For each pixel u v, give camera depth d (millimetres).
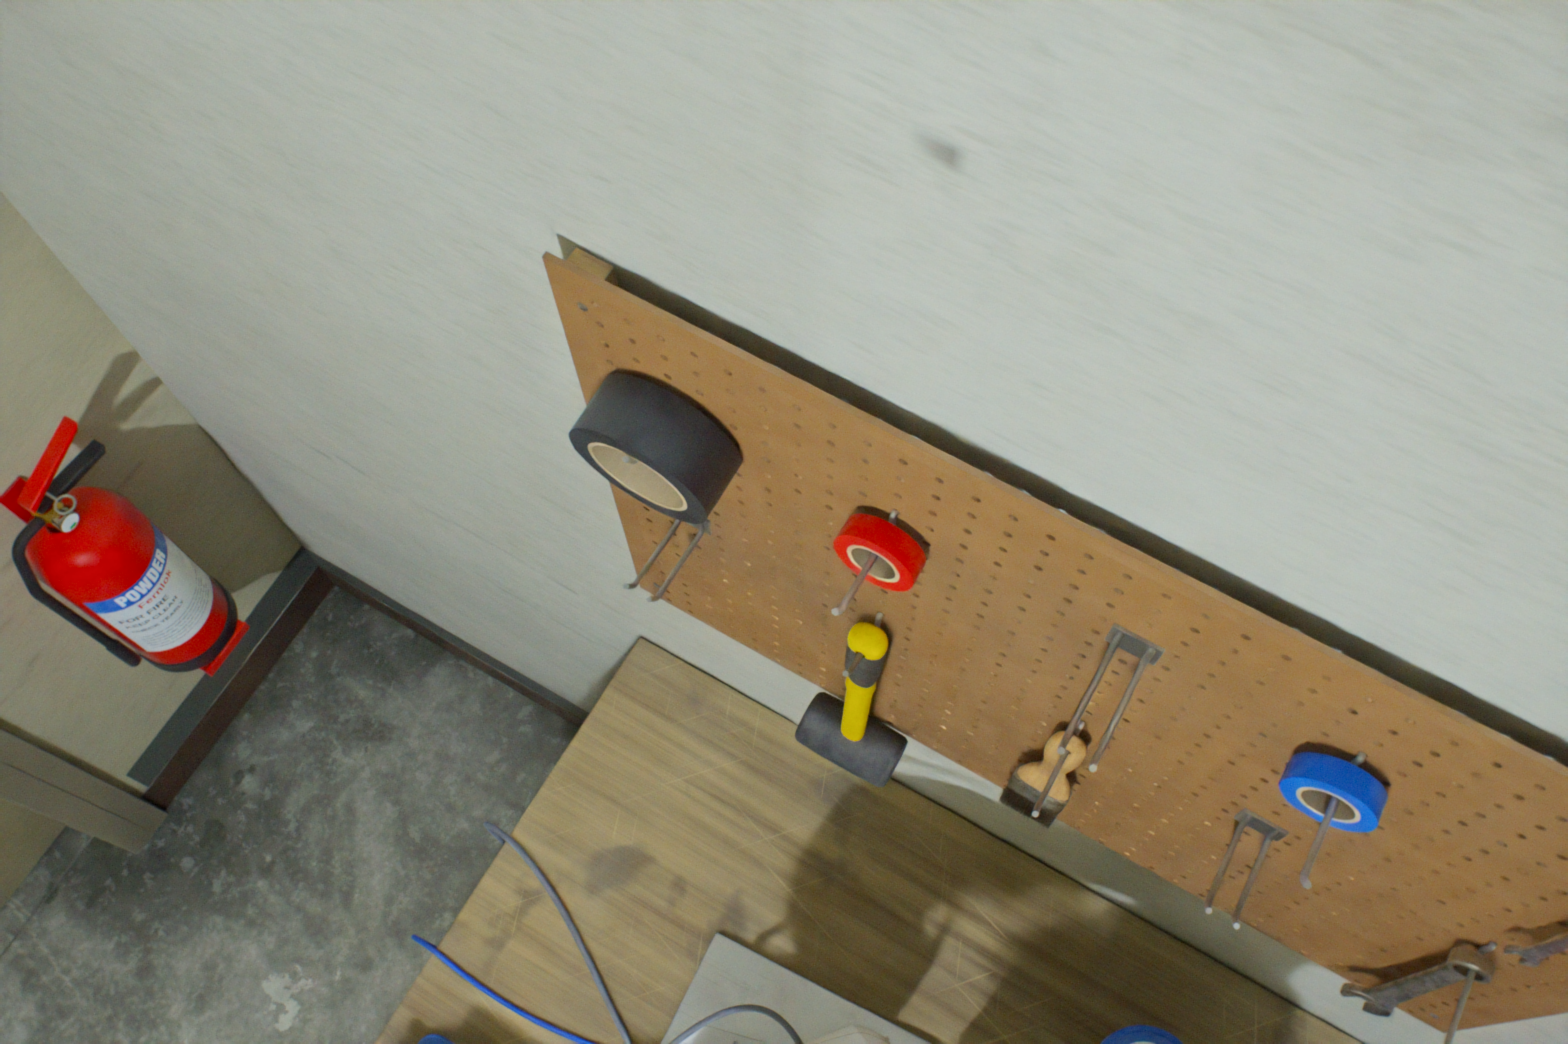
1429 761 847
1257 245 591
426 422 1460
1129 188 603
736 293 868
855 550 985
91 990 2416
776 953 1587
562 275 920
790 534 1098
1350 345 612
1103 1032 1553
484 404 1310
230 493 2259
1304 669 833
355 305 1268
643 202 835
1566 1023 1170
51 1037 2386
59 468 1880
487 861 2499
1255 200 569
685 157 769
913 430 897
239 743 2585
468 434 1417
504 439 1368
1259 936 1426
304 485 2068
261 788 2552
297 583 2581
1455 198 515
